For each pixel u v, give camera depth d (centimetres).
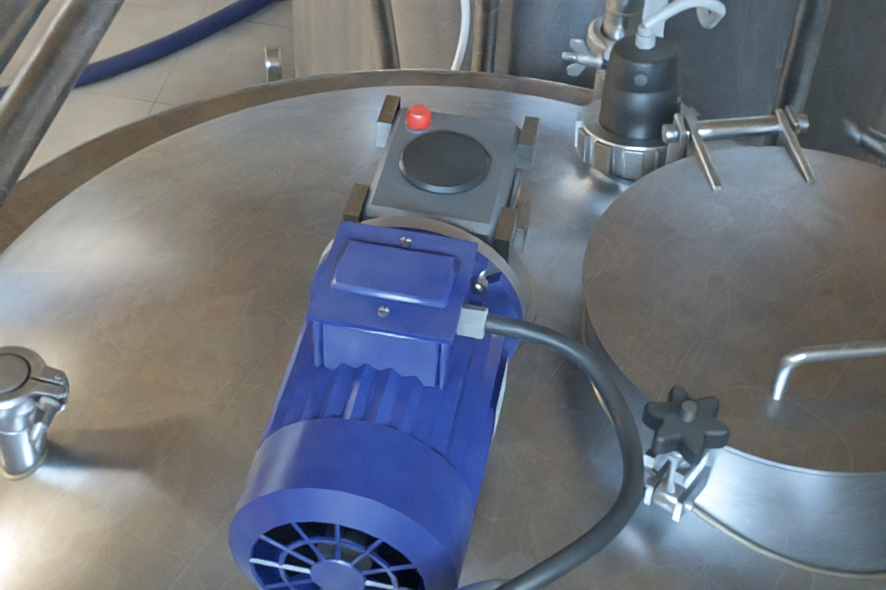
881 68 255.7
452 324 101.2
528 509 118.7
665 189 133.3
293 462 98.6
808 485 115.1
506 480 119.9
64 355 133.7
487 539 117.2
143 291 136.3
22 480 126.5
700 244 127.3
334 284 102.6
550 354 127.5
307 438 99.8
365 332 101.5
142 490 122.1
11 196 171.8
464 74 189.2
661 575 117.8
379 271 103.4
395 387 102.8
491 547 116.9
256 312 131.1
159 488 121.8
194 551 118.3
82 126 396.5
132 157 161.6
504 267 114.0
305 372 105.8
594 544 90.1
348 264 103.8
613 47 144.7
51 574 120.7
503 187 119.4
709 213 130.3
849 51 243.8
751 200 131.5
